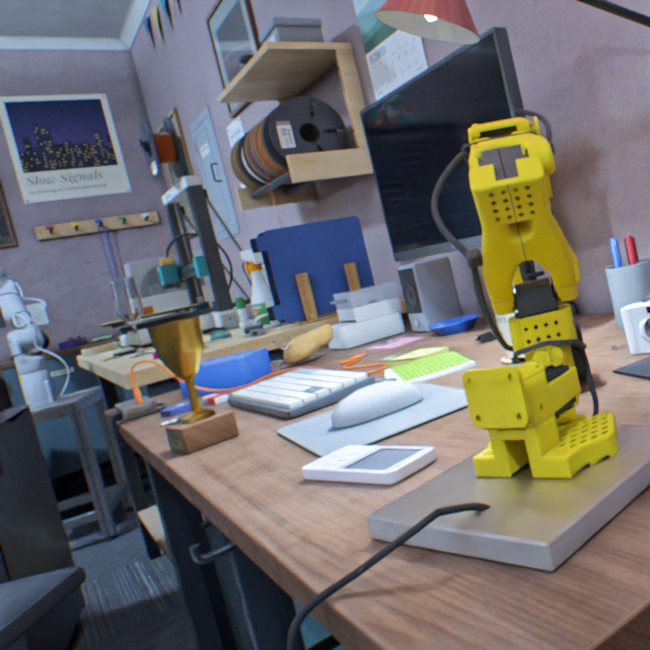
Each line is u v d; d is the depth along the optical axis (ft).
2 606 3.845
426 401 2.732
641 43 3.550
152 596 7.150
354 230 5.976
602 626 1.039
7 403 11.117
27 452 6.365
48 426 10.383
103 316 12.066
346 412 2.563
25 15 10.754
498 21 4.393
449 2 2.793
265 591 4.182
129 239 12.418
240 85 6.378
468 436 2.176
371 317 5.108
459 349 3.929
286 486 2.054
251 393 3.509
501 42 3.330
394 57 5.454
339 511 1.754
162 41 10.806
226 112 9.106
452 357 3.535
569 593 1.149
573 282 1.755
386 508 1.550
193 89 10.063
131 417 3.829
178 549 4.504
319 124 6.000
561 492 1.433
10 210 11.340
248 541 1.756
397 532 1.471
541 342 1.697
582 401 2.305
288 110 5.831
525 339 1.755
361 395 2.613
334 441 2.411
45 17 10.970
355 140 5.993
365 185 6.389
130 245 12.421
